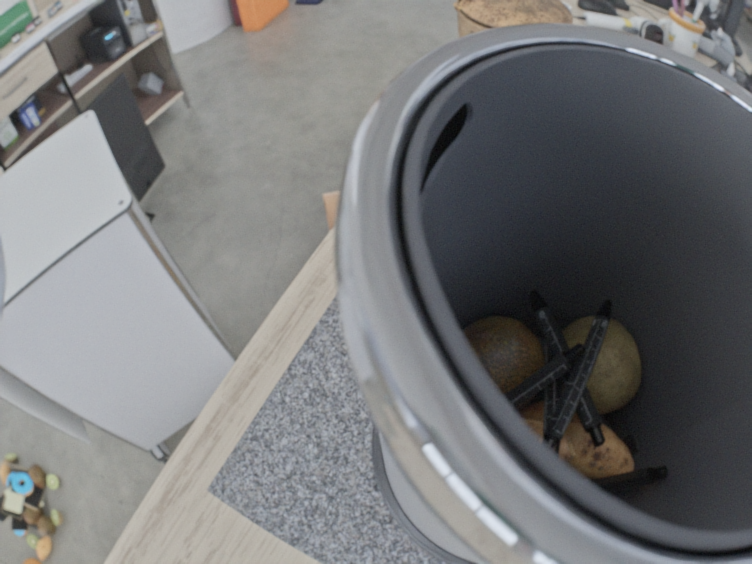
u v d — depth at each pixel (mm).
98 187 668
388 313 88
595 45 163
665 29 780
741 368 173
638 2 921
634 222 236
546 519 63
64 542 1014
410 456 80
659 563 54
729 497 112
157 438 1146
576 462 256
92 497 1127
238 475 334
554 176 225
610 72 168
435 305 94
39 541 963
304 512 316
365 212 103
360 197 106
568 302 323
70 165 719
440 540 207
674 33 691
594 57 163
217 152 2030
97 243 649
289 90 2294
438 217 181
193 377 1083
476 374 85
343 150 1967
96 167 702
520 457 85
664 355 260
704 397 205
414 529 291
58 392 764
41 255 590
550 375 249
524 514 64
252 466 339
